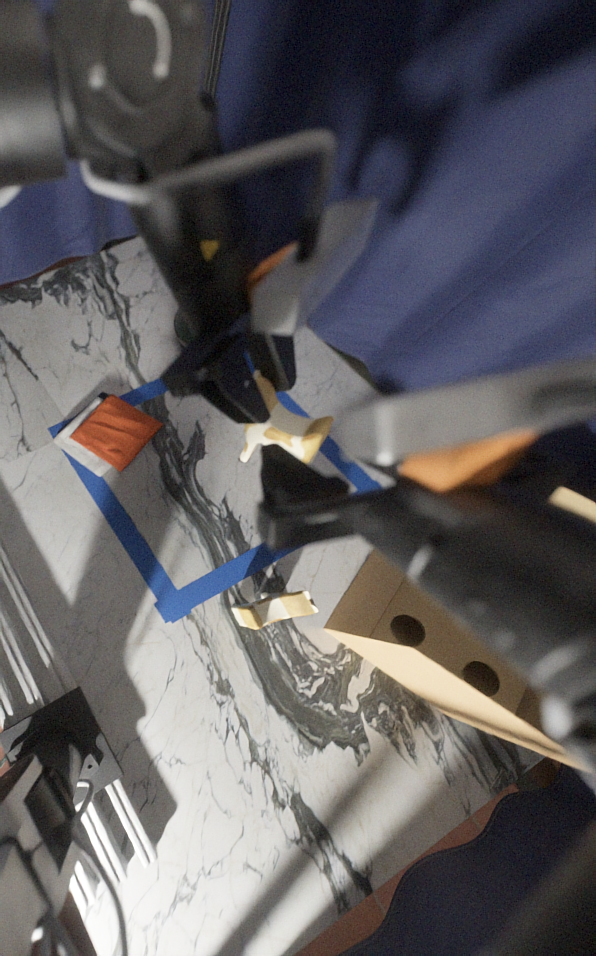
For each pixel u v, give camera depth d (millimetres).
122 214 715
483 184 379
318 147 122
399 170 434
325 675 459
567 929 62
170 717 447
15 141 148
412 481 145
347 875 390
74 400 618
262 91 528
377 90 419
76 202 642
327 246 159
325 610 487
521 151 346
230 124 597
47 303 700
